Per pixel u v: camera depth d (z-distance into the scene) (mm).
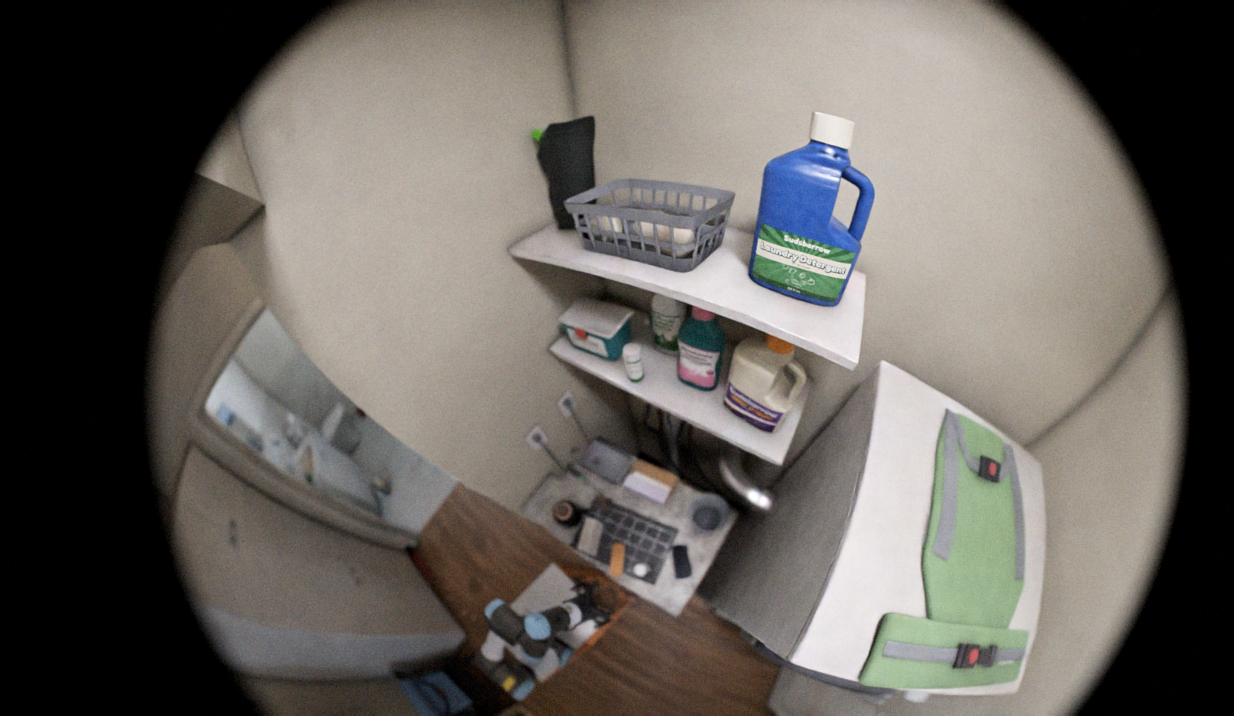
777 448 661
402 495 1927
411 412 525
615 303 998
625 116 466
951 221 295
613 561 944
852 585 273
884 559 285
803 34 184
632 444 1927
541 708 1055
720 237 499
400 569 1303
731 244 534
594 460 1195
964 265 328
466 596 1501
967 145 176
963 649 148
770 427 650
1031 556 200
